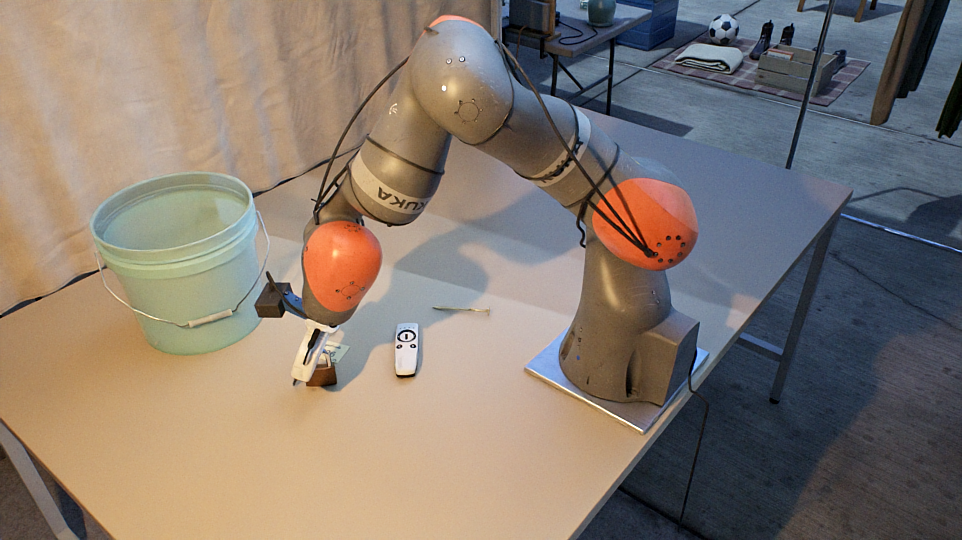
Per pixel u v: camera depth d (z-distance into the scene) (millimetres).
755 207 2008
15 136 1552
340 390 1456
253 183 2075
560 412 1405
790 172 2167
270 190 2103
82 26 1566
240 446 1344
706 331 1593
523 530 1197
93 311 1664
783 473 2329
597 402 1408
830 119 4453
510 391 1450
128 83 1688
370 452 1329
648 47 5416
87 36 1581
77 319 1641
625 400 1403
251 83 1936
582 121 1133
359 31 2175
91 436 1367
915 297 3048
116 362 1527
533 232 1916
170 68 1754
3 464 2384
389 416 1399
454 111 989
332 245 1186
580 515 1219
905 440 2436
